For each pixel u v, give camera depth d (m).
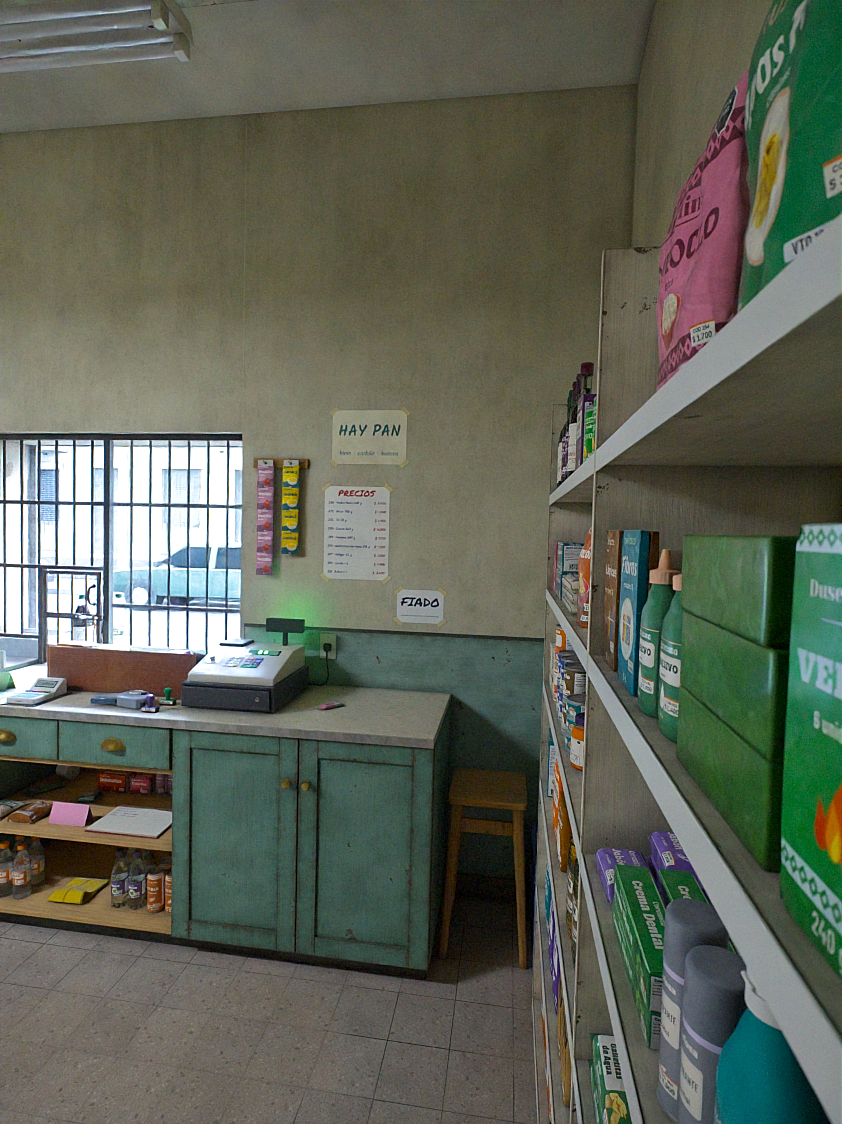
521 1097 1.718
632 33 2.279
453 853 2.268
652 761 0.480
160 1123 1.617
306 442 2.690
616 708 0.642
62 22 1.280
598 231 2.476
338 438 2.666
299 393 2.686
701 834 0.357
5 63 1.395
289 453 2.703
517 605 2.582
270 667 2.361
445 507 2.611
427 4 2.192
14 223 2.855
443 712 2.348
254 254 2.691
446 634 2.631
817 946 0.255
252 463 2.730
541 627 2.571
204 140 2.704
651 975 0.546
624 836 0.876
